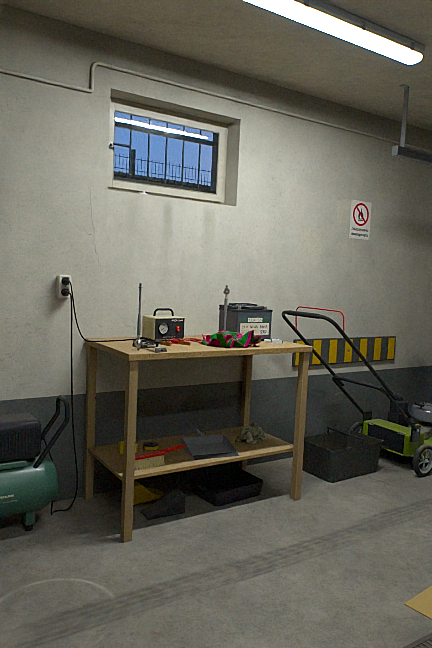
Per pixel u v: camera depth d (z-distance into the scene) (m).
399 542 2.490
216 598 1.992
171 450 2.596
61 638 1.737
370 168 3.748
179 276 3.014
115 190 2.765
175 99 2.897
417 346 4.217
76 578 2.078
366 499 2.966
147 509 2.666
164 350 2.384
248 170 3.197
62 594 1.971
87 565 2.172
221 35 2.612
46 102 2.540
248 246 3.250
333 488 3.101
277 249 3.372
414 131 3.957
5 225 2.494
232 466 3.344
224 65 2.983
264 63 2.929
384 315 3.973
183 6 2.347
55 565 2.161
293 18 2.244
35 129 2.525
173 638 1.762
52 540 2.358
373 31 2.423
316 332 3.620
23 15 2.450
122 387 2.891
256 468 3.366
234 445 2.908
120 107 2.850
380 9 2.292
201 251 3.076
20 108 2.481
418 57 2.597
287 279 3.439
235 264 3.211
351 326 3.796
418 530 2.621
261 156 3.238
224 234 3.149
